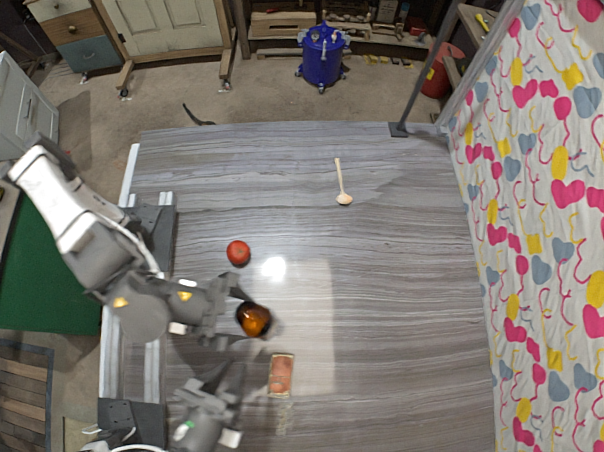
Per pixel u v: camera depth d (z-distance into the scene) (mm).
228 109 2128
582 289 439
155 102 2161
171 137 950
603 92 355
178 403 685
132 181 893
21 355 1499
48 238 1138
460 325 760
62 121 2122
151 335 302
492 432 658
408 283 799
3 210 928
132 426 611
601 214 395
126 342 731
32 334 1551
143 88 2218
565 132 461
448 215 869
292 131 959
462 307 777
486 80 696
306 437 666
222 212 861
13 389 1418
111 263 333
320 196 882
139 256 357
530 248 592
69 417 1398
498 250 715
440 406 689
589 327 414
